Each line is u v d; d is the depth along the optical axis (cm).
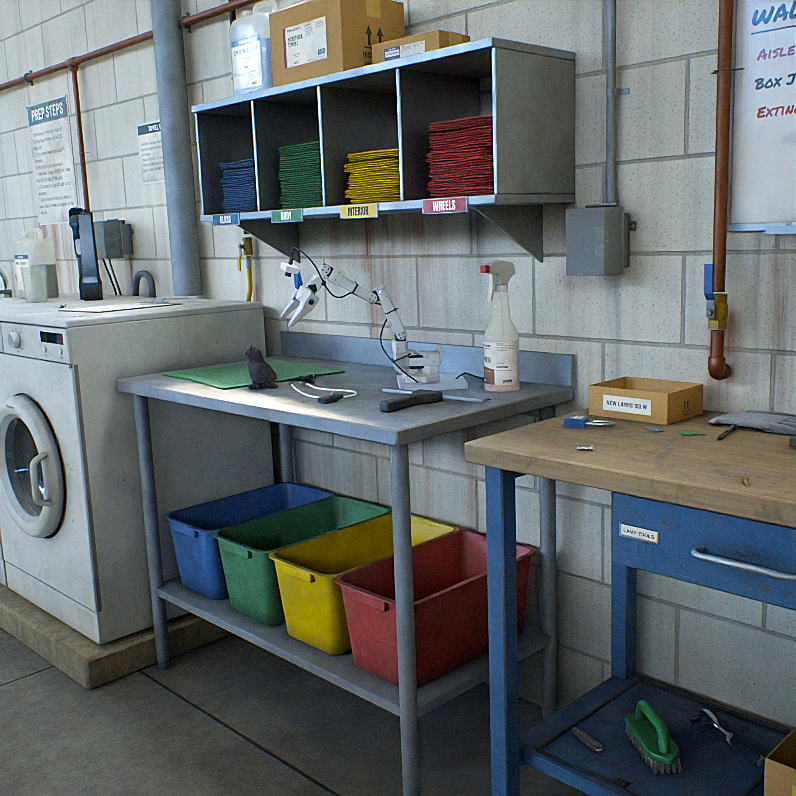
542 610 231.6
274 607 241.4
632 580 213.7
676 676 215.3
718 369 190.6
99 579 267.7
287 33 241.3
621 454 163.2
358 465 287.3
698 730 193.9
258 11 289.1
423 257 253.7
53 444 268.5
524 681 250.3
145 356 270.9
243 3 286.0
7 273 462.5
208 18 301.8
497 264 214.3
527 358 230.1
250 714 250.0
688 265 197.6
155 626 275.0
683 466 153.7
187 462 284.7
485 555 241.8
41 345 266.3
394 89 241.3
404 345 226.9
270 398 222.0
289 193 253.1
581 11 207.1
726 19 178.9
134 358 268.5
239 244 305.0
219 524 284.2
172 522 265.6
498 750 186.8
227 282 323.9
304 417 201.7
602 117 207.2
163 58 312.6
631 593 214.0
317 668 219.3
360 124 241.5
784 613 193.9
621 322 211.6
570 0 208.6
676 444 169.1
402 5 238.9
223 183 275.2
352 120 239.5
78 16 371.5
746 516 137.6
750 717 198.3
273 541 266.8
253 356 233.3
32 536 285.1
